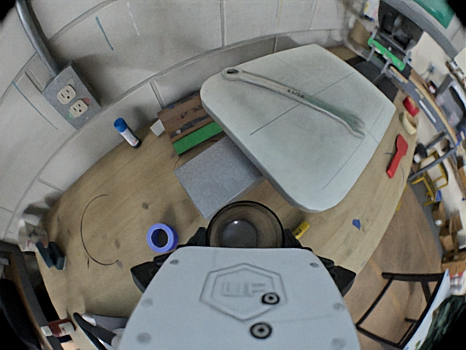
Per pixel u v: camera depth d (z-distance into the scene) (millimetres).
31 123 147
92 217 298
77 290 213
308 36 475
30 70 89
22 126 129
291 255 90
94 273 243
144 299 51
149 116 386
